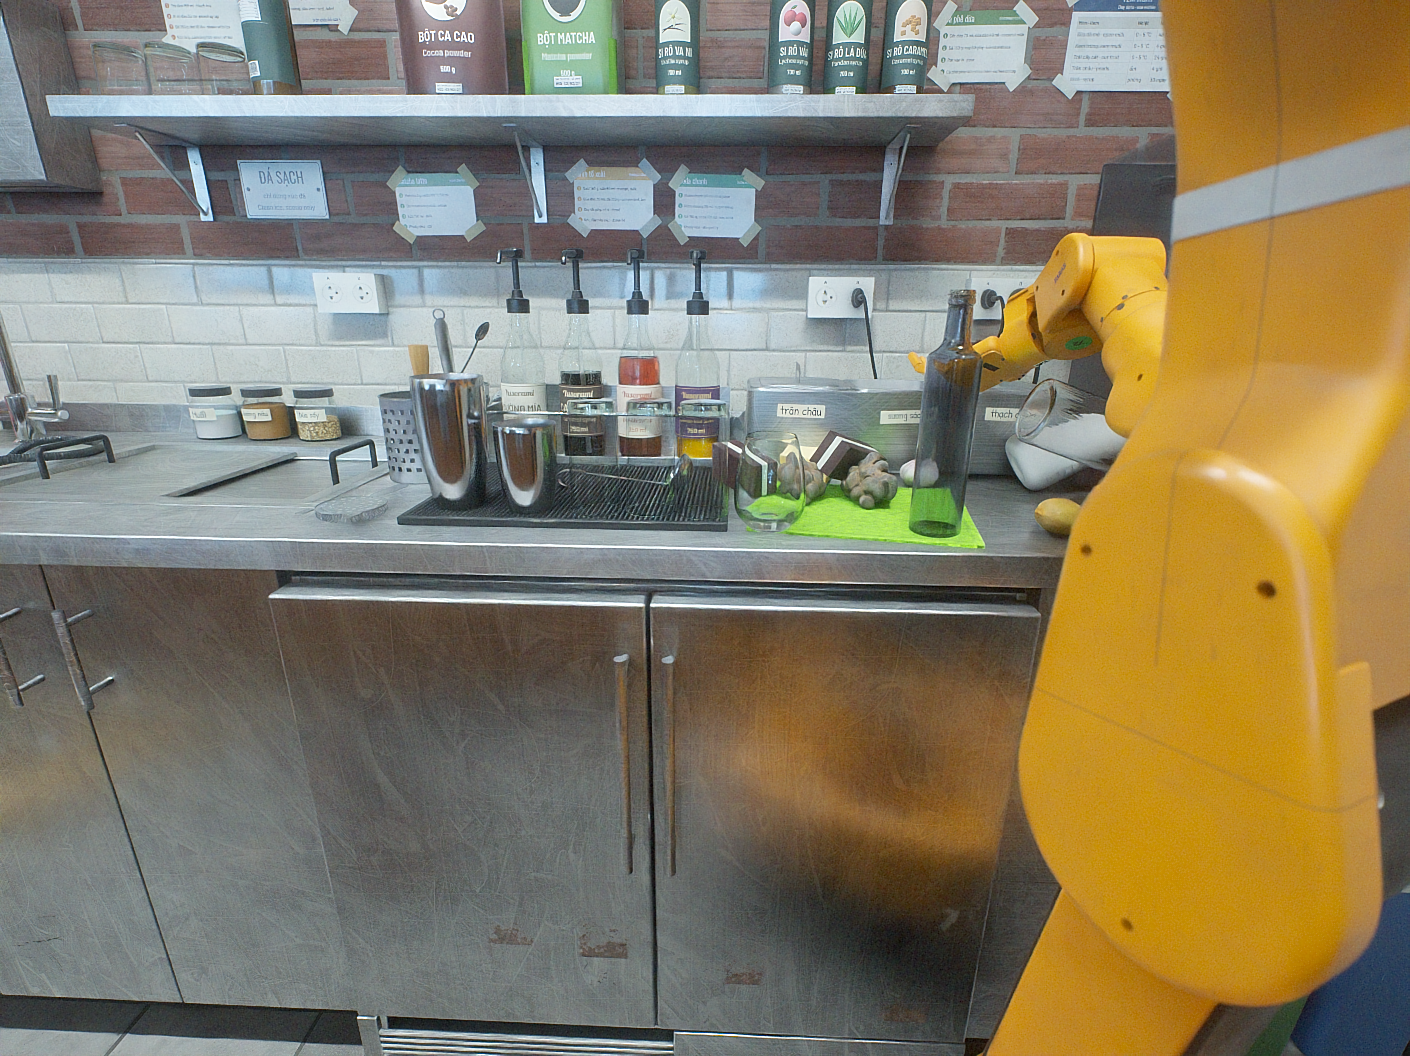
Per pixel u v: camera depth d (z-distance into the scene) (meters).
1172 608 0.308
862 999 0.962
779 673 0.801
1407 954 1.023
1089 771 0.358
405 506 0.922
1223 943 0.305
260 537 0.795
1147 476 0.311
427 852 0.908
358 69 1.227
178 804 0.952
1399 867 0.309
